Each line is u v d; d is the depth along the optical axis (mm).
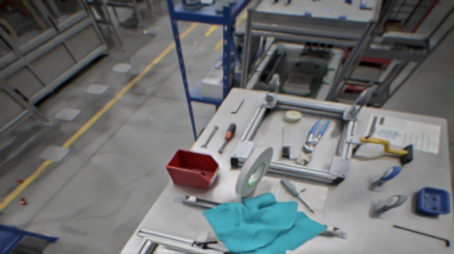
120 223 1374
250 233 397
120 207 1430
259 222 436
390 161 520
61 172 1571
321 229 412
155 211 458
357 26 700
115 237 1329
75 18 1869
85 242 1314
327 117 596
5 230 1022
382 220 445
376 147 542
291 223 399
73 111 1886
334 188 484
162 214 454
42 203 1447
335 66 1176
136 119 1839
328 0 819
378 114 601
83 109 1903
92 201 1453
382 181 479
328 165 515
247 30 788
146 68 2204
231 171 508
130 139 1727
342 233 430
